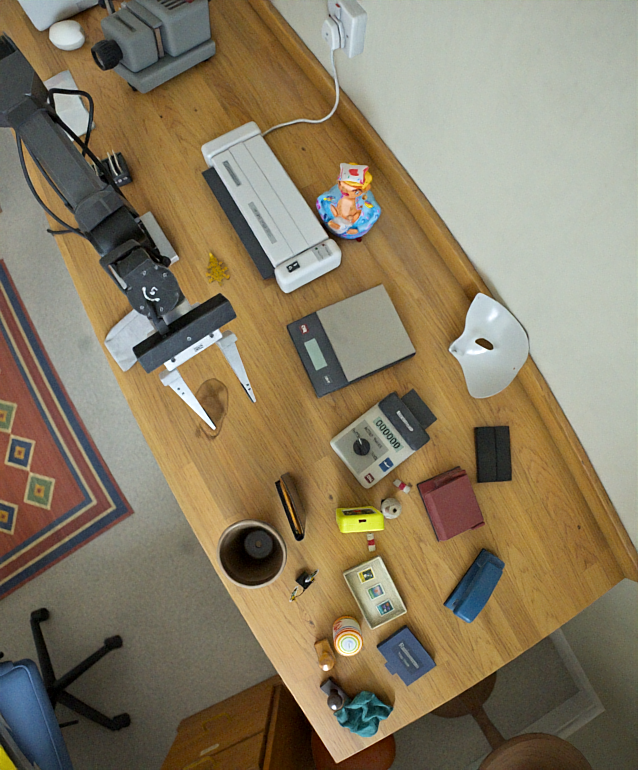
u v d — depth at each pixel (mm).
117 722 1389
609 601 938
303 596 789
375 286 873
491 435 817
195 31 869
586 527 804
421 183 827
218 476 820
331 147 920
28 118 463
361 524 677
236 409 838
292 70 954
